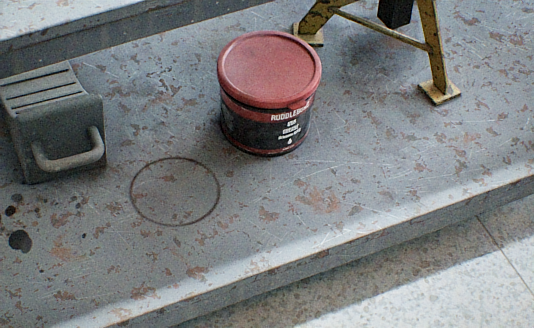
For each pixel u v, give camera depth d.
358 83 1.446
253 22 1.509
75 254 1.264
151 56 1.462
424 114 1.416
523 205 1.504
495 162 1.372
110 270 1.253
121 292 1.235
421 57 1.480
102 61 1.454
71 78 1.404
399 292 1.410
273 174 1.347
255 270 1.260
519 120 1.417
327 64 1.465
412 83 1.449
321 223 1.304
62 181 1.328
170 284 1.244
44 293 1.230
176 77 1.440
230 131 1.357
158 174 1.340
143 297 1.232
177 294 1.236
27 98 1.368
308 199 1.325
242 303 1.392
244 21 1.509
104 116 1.395
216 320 1.375
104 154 1.331
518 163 1.372
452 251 1.453
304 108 1.326
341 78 1.450
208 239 1.284
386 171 1.356
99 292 1.234
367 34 1.503
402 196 1.333
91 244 1.274
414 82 1.451
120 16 0.936
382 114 1.414
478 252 1.453
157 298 1.232
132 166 1.347
